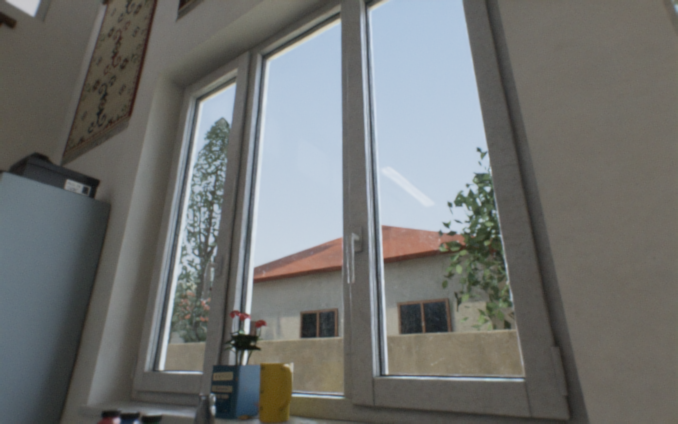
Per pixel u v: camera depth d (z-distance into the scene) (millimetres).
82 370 1431
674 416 528
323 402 991
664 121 635
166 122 1857
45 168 1548
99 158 1973
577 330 614
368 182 1113
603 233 634
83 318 1521
